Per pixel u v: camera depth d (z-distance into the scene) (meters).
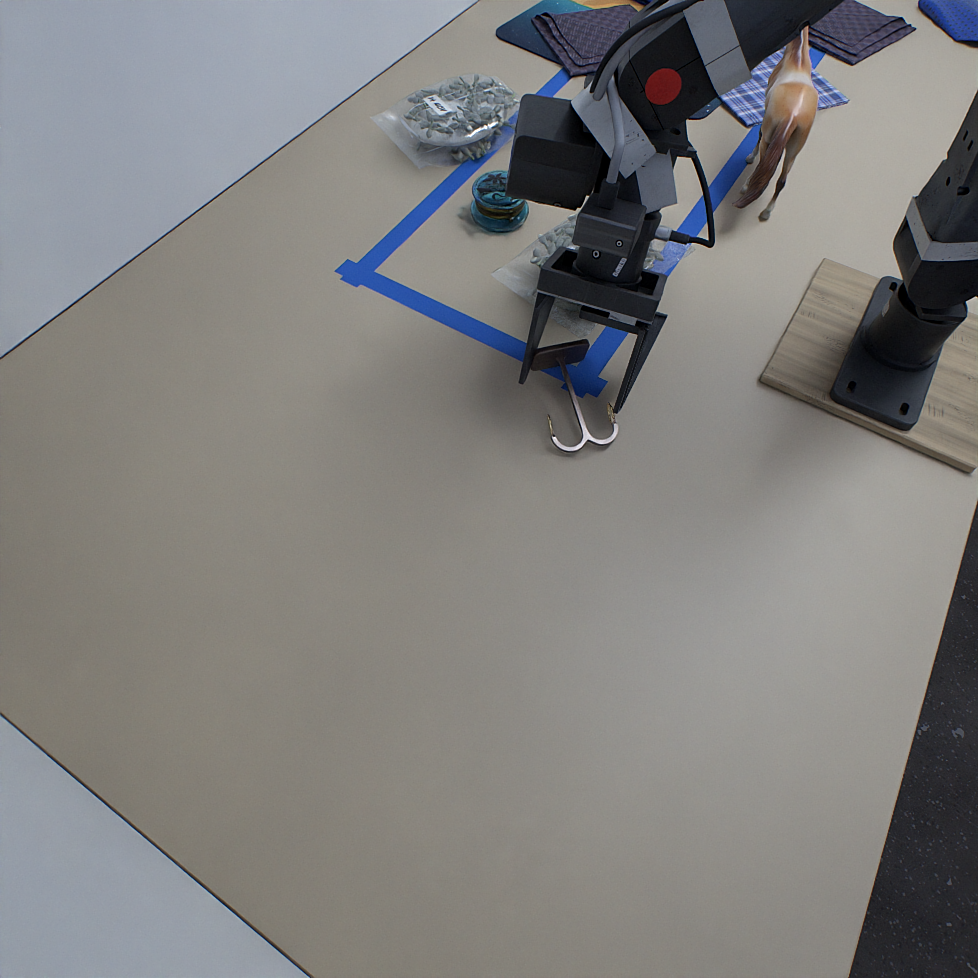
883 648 0.506
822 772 0.460
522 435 0.605
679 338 0.669
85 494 0.568
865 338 0.635
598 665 0.497
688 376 0.643
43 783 0.395
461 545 0.547
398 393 0.629
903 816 1.124
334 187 0.789
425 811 0.444
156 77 0.650
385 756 0.462
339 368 0.644
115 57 0.608
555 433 0.607
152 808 0.444
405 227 0.753
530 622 0.513
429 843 0.435
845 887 0.424
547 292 0.549
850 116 0.879
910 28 0.995
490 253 0.732
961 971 1.014
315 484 0.576
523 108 0.488
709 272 0.720
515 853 0.432
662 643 0.506
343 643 0.503
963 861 1.091
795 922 0.414
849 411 0.609
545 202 0.517
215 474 0.580
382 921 0.412
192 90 0.689
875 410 0.598
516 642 0.505
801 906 0.419
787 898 0.421
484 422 0.612
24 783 0.372
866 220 0.768
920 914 1.052
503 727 0.473
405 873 0.426
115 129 0.639
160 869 0.395
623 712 0.479
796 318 0.670
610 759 0.463
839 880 0.426
